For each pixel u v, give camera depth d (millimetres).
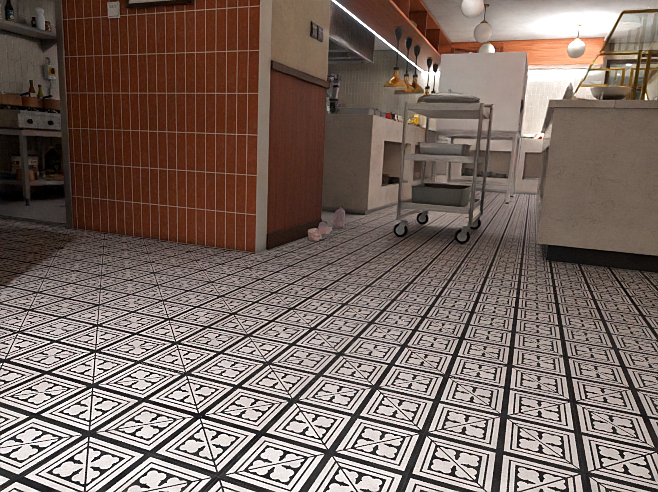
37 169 4682
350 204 4640
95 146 3061
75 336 1477
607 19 6879
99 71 2958
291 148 3013
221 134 2714
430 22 7345
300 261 2598
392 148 6001
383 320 1744
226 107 2676
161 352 1393
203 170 2794
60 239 2875
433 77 9348
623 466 967
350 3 5306
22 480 849
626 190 2677
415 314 1825
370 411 1128
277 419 1077
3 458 905
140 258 2500
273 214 2894
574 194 2773
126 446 959
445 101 3289
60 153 5076
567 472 940
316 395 1190
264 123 2682
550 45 8153
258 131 2634
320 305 1879
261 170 2709
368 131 4466
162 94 2817
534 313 1903
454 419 1111
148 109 2869
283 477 888
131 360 1335
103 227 3141
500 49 8442
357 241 3250
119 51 2881
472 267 2644
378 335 1599
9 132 4099
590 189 2740
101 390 1167
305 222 3327
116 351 1386
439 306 1935
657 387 1318
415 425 1079
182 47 2720
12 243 2709
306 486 867
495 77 6220
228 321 1663
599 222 2749
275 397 1172
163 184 2913
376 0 5159
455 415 1128
